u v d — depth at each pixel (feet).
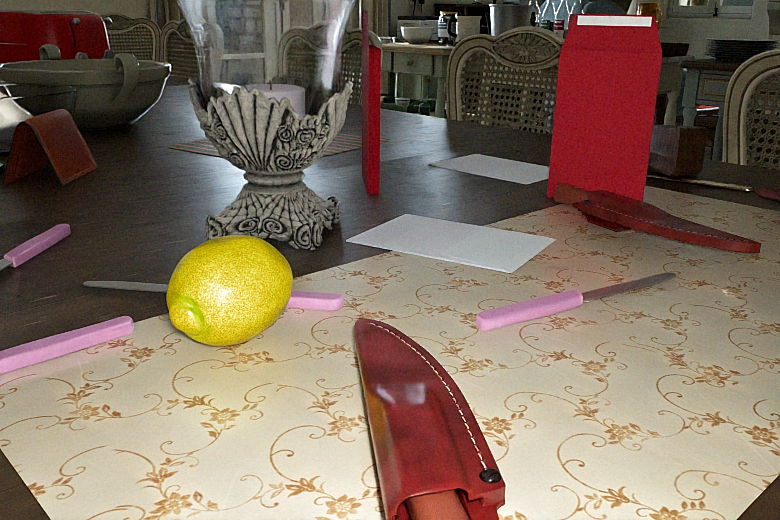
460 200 2.914
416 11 20.113
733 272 2.143
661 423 1.344
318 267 2.130
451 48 12.641
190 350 1.597
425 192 3.033
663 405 1.406
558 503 1.120
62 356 1.560
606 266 2.175
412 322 1.761
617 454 1.247
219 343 1.554
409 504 0.988
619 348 1.643
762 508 1.120
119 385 1.445
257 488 1.142
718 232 2.219
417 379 1.302
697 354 1.620
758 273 2.138
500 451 1.250
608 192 2.576
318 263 2.164
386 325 1.524
